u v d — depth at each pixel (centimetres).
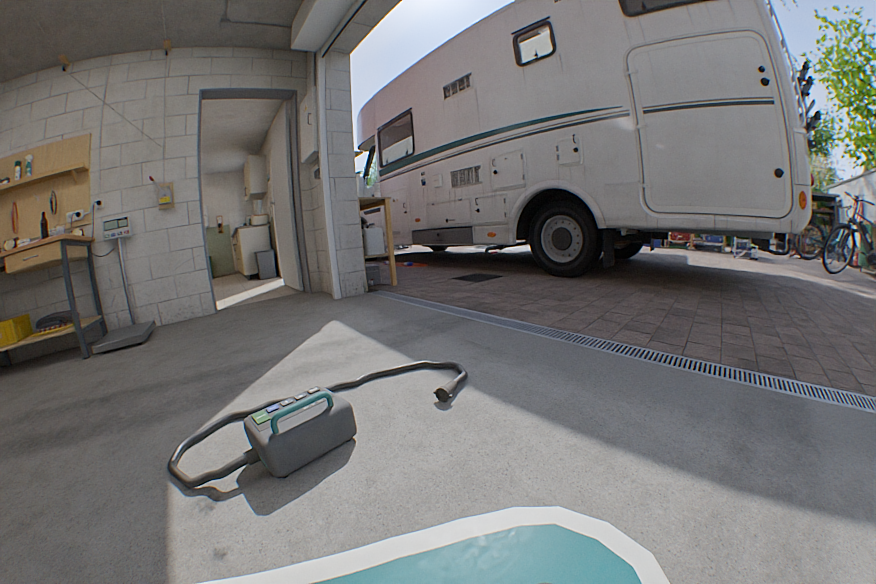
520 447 64.2
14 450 33.5
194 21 135.2
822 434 32.1
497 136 270.9
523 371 101.4
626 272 272.5
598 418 69.5
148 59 143.2
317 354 130.2
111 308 166.9
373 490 54.6
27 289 109.6
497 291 229.6
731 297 153.9
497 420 75.8
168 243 194.8
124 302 174.4
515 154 259.6
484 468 59.0
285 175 276.6
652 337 113.8
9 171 79.1
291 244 293.4
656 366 89.5
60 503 28.6
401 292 253.4
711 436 50.7
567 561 32.3
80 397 77.4
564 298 193.2
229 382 103.2
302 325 177.1
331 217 233.2
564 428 68.4
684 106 137.9
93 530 27.6
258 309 231.3
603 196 206.8
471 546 38.4
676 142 151.2
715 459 43.8
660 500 40.0
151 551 29.9
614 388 81.9
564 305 177.1
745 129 110.1
